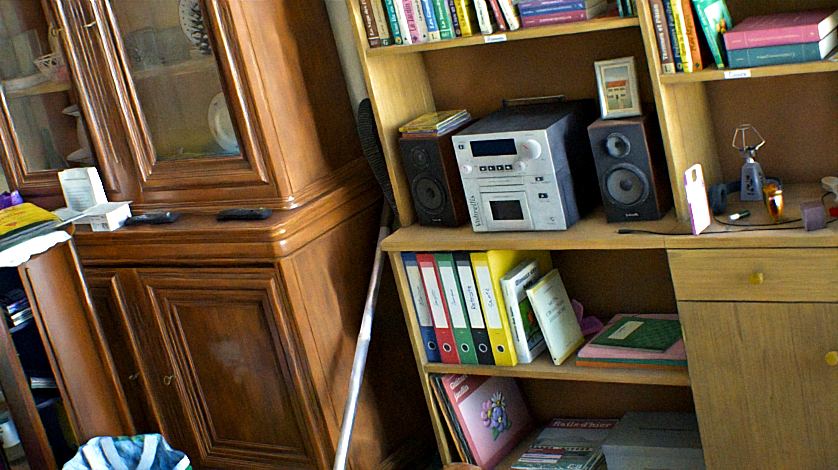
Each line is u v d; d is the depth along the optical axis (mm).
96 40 3756
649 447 3319
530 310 3412
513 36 3108
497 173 3209
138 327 3971
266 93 3501
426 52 3565
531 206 3190
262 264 3582
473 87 3523
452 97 3574
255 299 3632
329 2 3713
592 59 3287
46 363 3922
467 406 3611
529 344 3406
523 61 3403
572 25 3008
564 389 3741
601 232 3098
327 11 3730
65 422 3894
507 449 3709
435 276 3434
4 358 3751
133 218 3821
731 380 2999
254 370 3753
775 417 2968
